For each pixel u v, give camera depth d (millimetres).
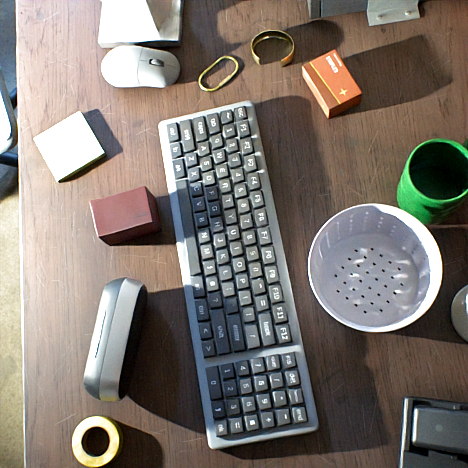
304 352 826
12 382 1621
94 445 829
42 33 995
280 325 820
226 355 822
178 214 880
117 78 923
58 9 1003
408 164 773
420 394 797
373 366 812
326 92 881
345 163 884
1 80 1327
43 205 922
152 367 845
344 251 850
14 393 1613
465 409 751
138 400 837
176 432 821
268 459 799
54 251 902
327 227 782
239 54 945
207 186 881
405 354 811
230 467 802
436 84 896
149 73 918
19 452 1575
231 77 937
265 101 921
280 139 904
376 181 872
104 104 951
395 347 814
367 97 904
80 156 923
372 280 836
